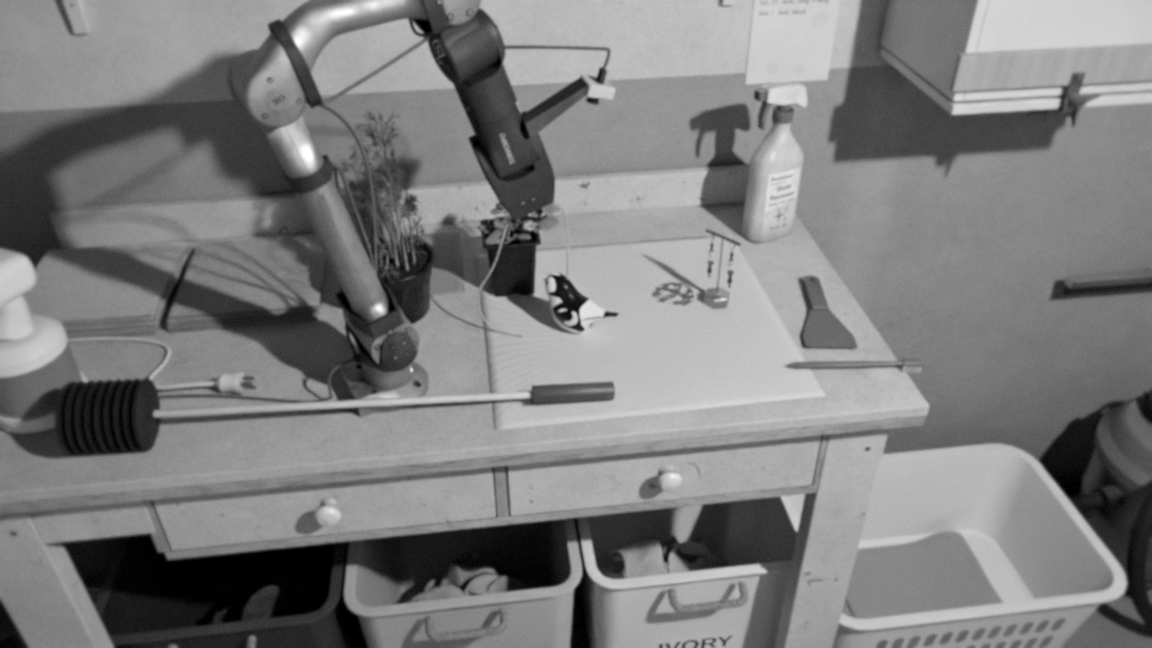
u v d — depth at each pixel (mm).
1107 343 2054
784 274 1475
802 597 1457
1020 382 2089
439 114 1536
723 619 1590
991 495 2063
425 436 1159
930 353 2000
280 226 1585
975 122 1681
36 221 1551
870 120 1650
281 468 1116
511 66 1505
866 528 2073
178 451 1139
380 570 1738
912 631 1689
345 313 1171
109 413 1094
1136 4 1293
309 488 1183
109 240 1558
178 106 1470
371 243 1364
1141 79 1350
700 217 1636
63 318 1326
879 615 1923
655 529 1991
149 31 1398
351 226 1070
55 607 1246
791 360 1284
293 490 1181
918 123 1667
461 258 1522
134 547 1584
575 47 1088
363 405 1165
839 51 1566
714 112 1601
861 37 1556
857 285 1864
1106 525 1964
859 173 1712
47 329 1145
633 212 1653
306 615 1434
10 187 1511
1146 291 1979
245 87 907
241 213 1561
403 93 1507
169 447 1145
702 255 1524
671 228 1603
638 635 1586
